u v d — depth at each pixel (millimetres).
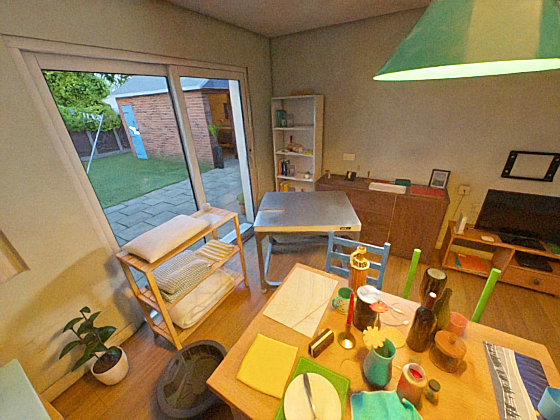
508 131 1985
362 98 2469
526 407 741
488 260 2389
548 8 309
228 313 2008
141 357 1682
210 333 1839
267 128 3019
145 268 1324
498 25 312
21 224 1191
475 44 319
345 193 2592
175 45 1736
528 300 1977
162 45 1652
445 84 2074
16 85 1087
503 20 311
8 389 1023
